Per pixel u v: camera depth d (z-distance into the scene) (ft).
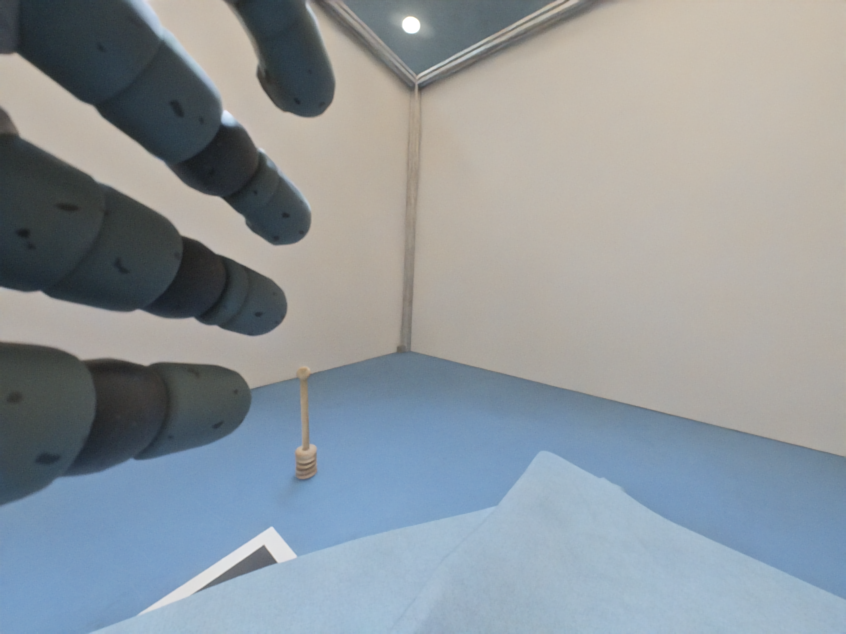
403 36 5.446
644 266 1.457
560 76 1.625
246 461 0.931
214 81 1.241
